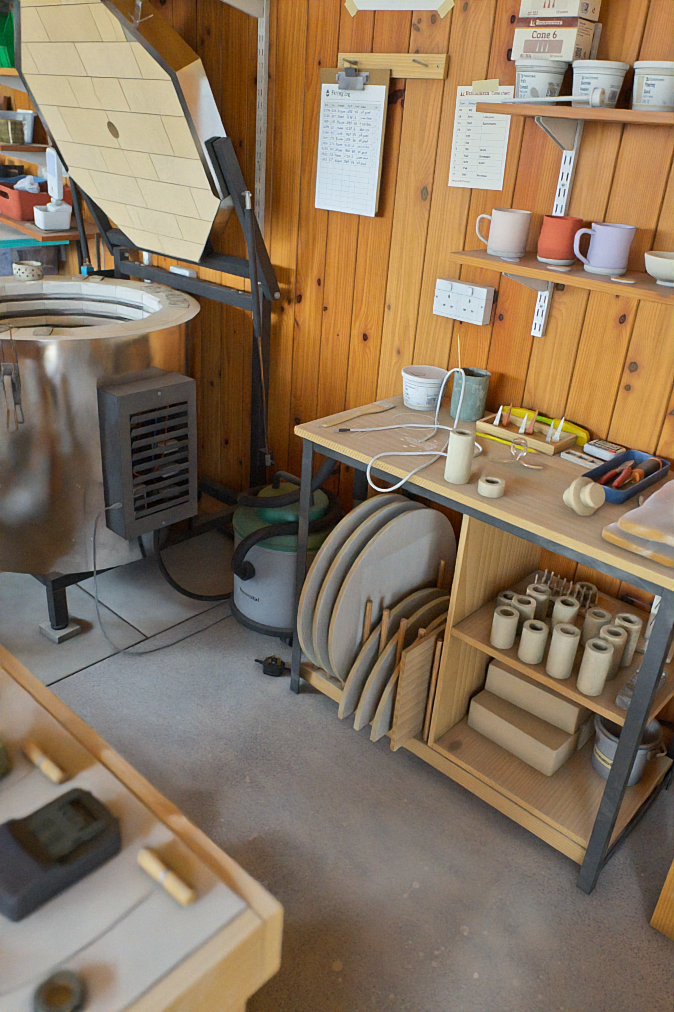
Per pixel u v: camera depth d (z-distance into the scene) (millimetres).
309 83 2069
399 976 1419
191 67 1879
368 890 1573
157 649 2220
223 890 707
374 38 1899
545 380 1849
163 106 1973
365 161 1984
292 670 2075
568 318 1767
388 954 1455
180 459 2244
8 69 2511
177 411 2080
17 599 2387
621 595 1875
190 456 2170
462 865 1642
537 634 1556
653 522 1326
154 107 2000
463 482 1547
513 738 1798
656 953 1493
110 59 1987
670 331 1624
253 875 1586
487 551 1688
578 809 1678
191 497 2227
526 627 1572
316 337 2314
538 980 1430
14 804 777
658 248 1594
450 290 1909
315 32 2010
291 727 1977
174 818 777
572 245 1600
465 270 1911
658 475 1610
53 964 636
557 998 1402
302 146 2149
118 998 616
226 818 1709
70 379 1947
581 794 1717
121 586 2490
